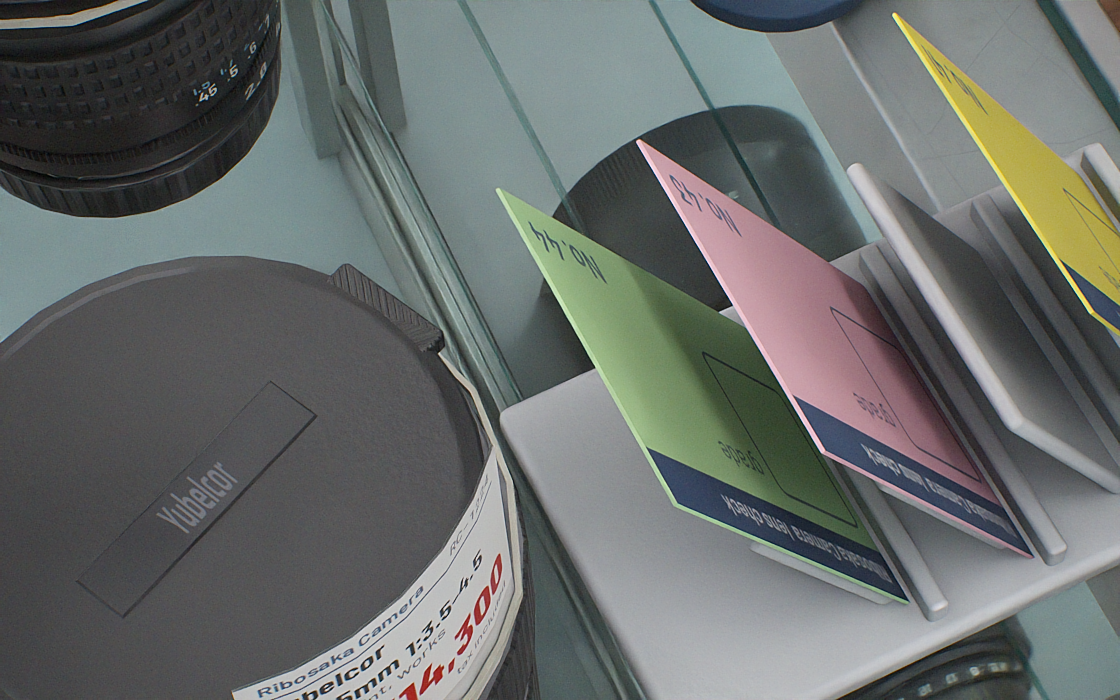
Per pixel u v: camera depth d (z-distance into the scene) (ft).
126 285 1.240
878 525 1.542
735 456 1.427
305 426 1.205
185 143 1.629
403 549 1.178
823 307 1.495
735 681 1.520
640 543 1.558
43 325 1.233
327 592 1.171
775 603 1.539
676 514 1.565
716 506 1.344
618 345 1.376
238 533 1.184
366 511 1.187
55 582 1.178
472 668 1.179
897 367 1.557
